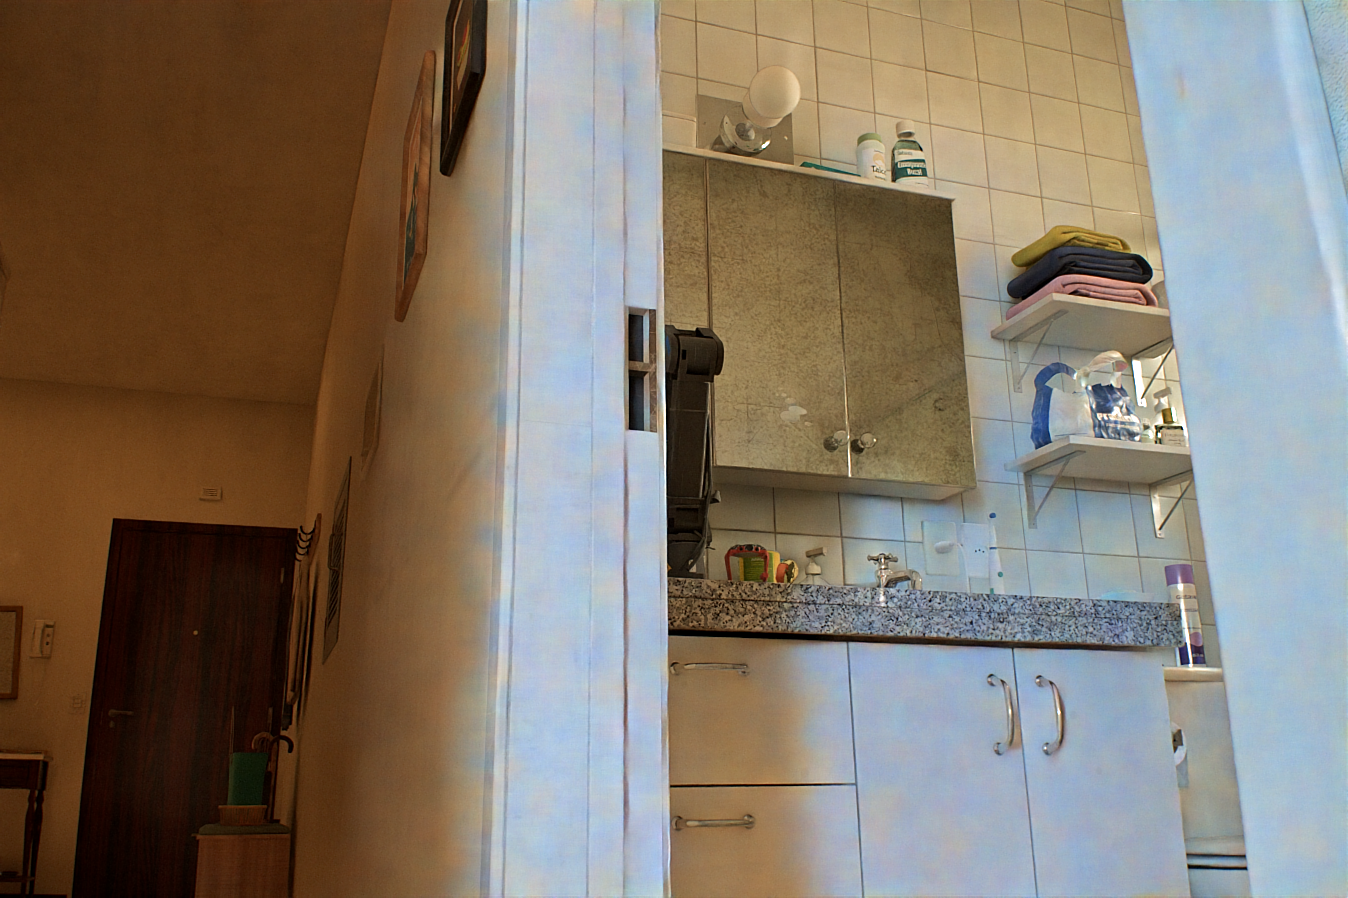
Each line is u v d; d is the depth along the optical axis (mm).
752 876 1711
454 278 1788
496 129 1523
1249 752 280
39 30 3788
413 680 1821
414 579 1926
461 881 1292
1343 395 264
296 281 5686
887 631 1844
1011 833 1872
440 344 1879
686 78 2695
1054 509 2702
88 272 5550
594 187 1313
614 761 1136
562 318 1264
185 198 4893
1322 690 262
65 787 6395
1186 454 2574
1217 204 306
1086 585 2672
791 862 1737
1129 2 345
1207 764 2418
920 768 1851
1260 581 282
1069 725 1966
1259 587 282
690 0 2763
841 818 1783
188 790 6606
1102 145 3089
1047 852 1885
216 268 5536
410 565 1994
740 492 2441
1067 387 2817
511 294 1262
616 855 1112
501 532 1190
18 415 6853
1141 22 339
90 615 6687
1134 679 2037
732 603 1767
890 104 2881
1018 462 2635
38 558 6676
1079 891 1884
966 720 1903
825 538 2478
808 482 2435
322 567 4765
